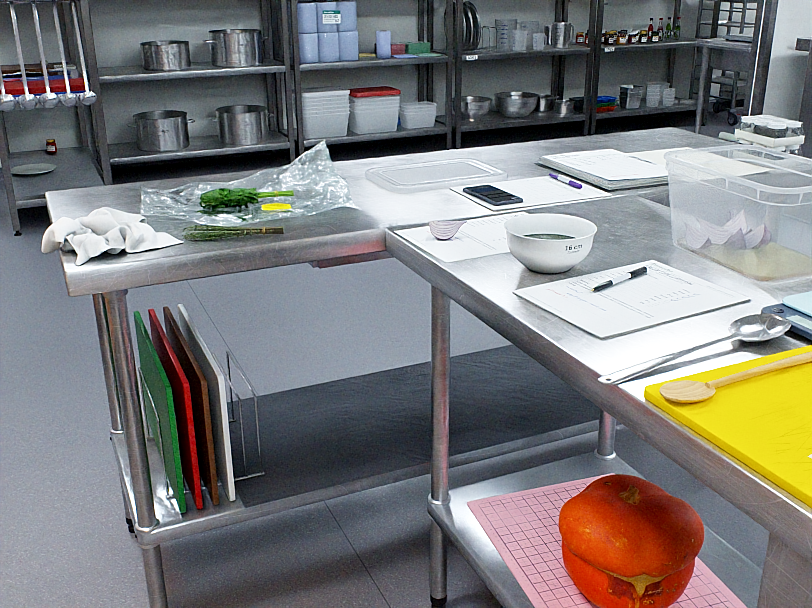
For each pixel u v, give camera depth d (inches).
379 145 271.56
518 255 56.84
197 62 241.03
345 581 82.51
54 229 61.33
